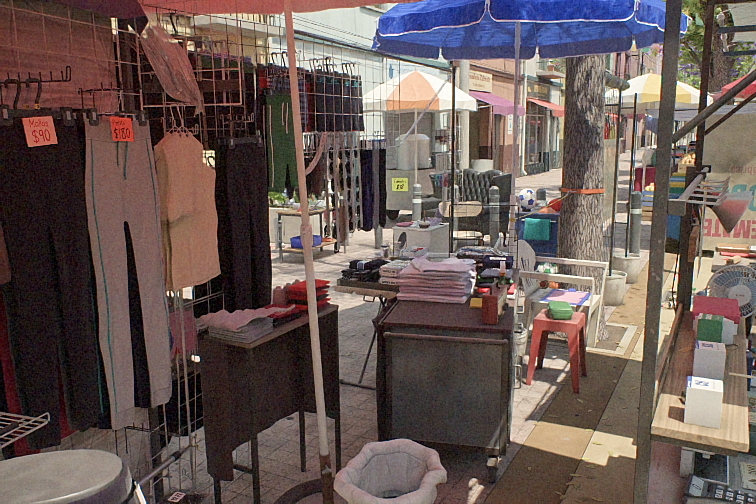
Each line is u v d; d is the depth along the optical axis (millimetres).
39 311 1671
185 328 2724
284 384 3044
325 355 3023
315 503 2638
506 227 9034
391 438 3098
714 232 8145
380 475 2278
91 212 1863
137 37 2198
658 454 1750
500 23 4875
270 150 2959
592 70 4941
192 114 2648
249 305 2848
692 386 1249
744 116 7783
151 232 2123
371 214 4242
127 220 2026
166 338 2214
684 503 1452
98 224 1888
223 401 2471
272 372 2951
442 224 5752
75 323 1784
